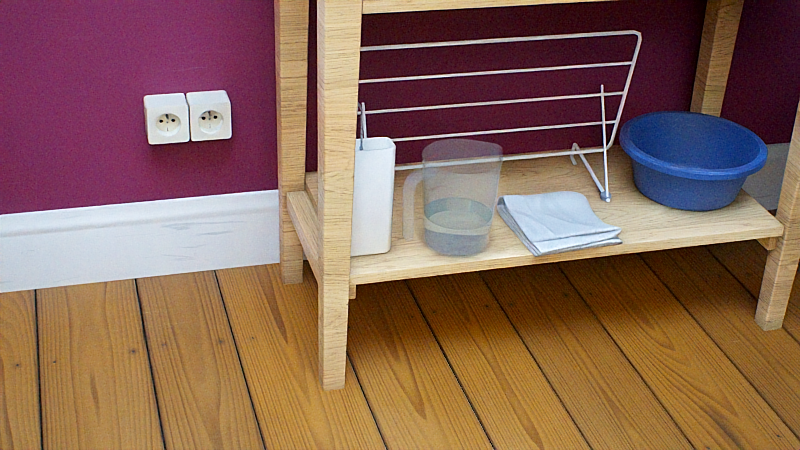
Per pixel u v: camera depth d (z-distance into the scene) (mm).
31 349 1891
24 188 1964
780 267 1965
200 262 2106
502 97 2129
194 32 1915
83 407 1772
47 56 1868
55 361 1867
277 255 2142
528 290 2106
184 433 1731
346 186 1662
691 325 2033
